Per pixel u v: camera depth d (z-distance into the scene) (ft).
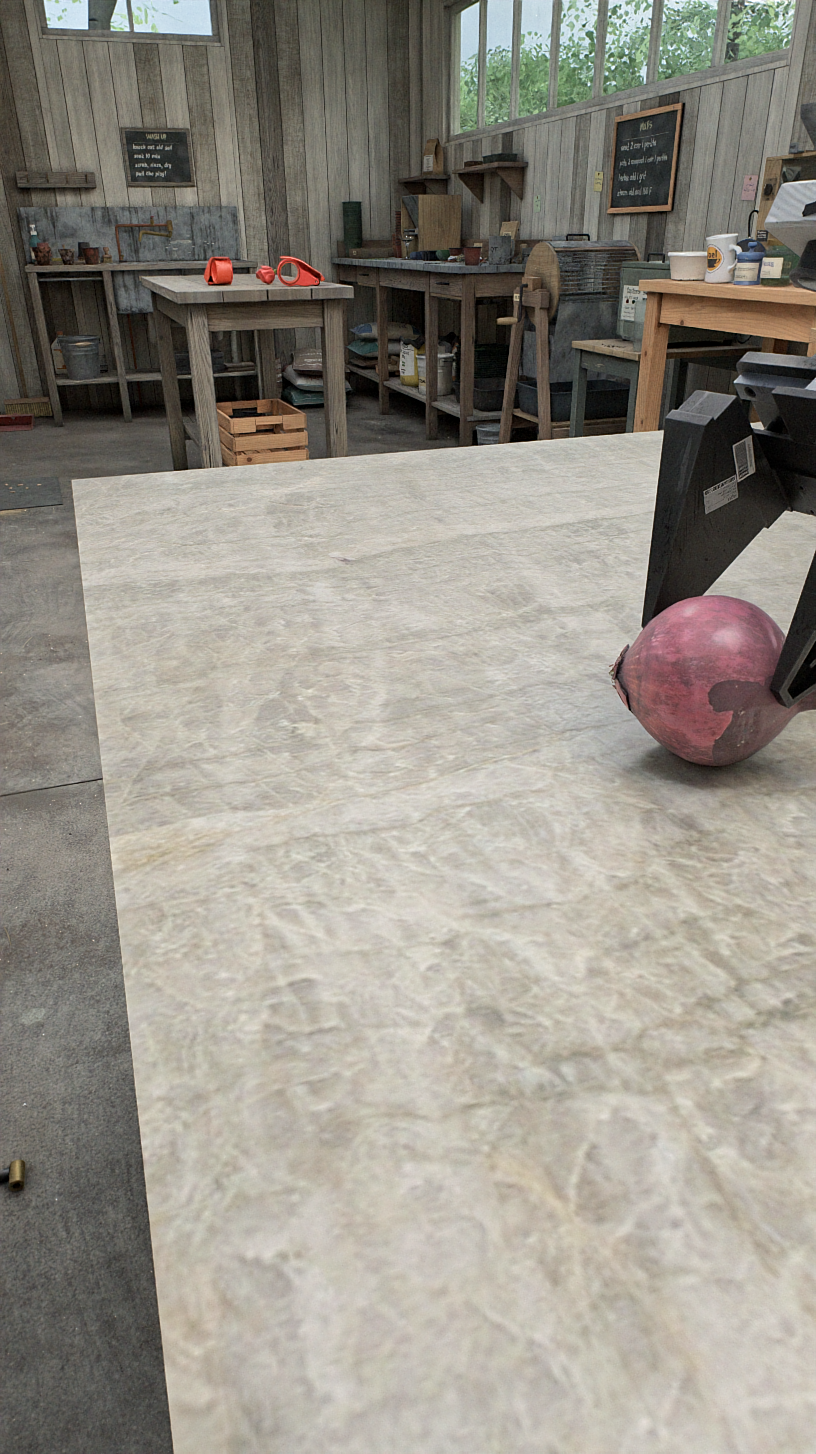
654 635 1.249
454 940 0.997
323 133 19.093
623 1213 0.717
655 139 12.210
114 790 1.276
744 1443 0.580
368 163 19.604
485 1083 0.828
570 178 14.397
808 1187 0.735
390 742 1.388
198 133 18.400
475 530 2.375
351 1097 0.817
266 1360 0.626
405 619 1.831
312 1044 0.871
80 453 15.872
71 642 8.417
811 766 1.310
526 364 13.133
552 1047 0.864
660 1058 0.851
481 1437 0.585
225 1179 0.747
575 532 2.348
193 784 1.288
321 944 0.994
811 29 9.570
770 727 1.214
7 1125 3.836
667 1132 0.781
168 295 10.246
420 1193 0.734
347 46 18.551
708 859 1.120
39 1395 2.938
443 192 18.849
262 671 1.620
